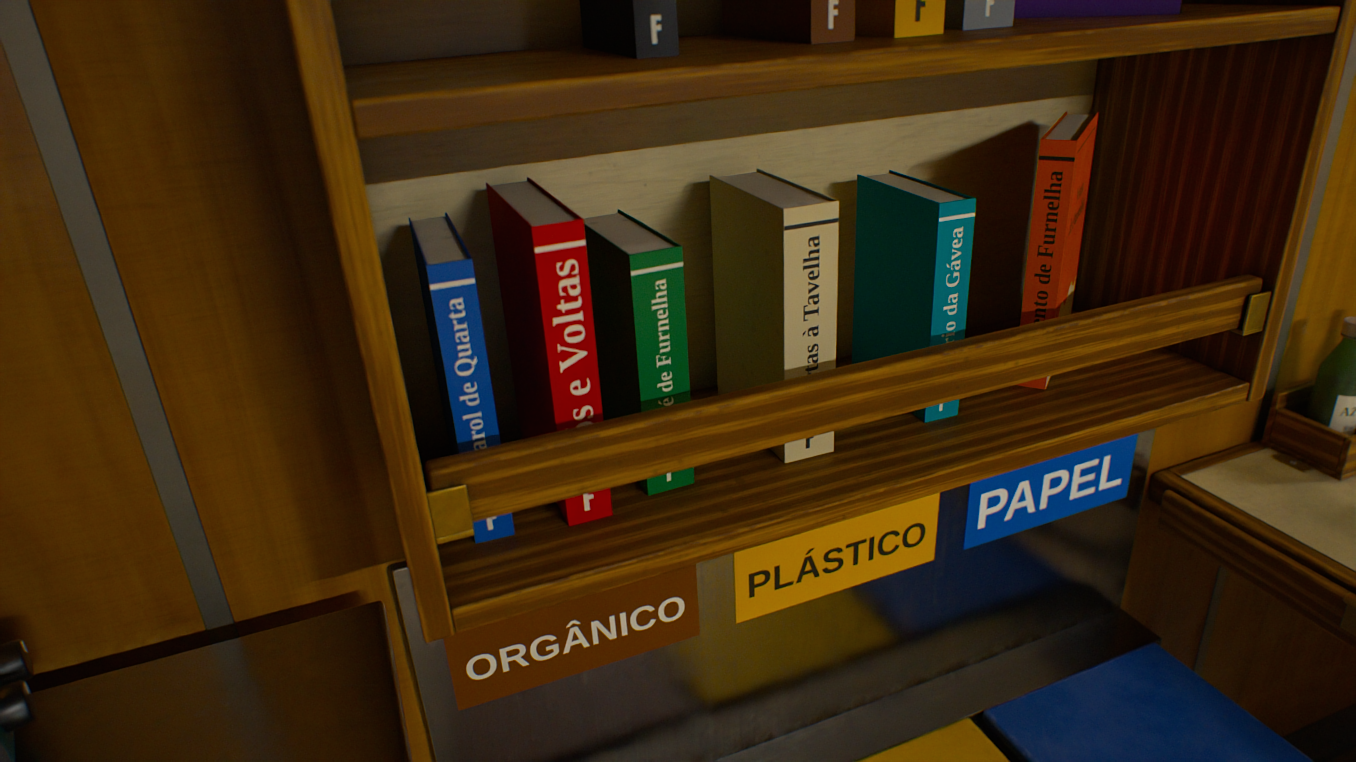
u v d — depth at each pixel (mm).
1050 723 978
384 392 462
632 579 571
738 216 655
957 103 780
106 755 569
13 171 549
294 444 679
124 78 553
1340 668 1497
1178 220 775
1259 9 628
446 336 530
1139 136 795
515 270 595
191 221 596
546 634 819
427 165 633
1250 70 689
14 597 643
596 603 827
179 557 678
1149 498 1102
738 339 702
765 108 714
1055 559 1064
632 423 539
